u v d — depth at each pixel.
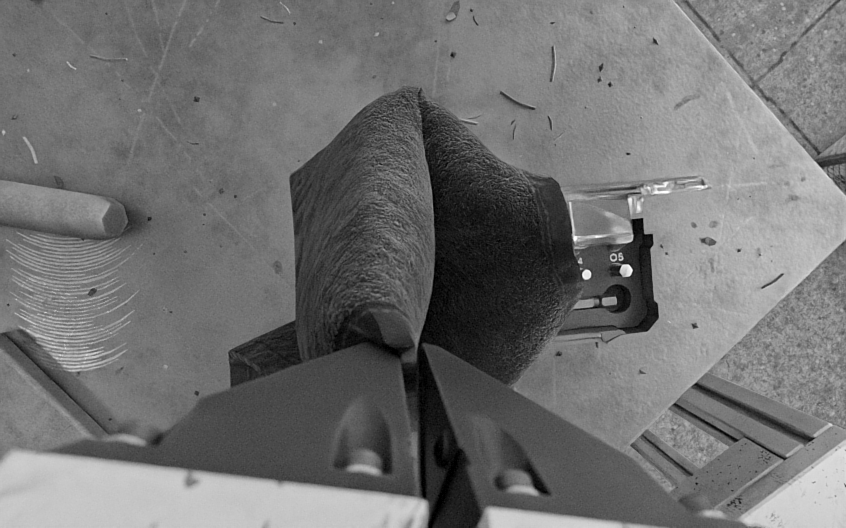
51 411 0.241
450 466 0.066
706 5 1.134
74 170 0.248
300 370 0.078
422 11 0.250
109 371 0.253
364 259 0.119
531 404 0.085
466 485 0.056
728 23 1.138
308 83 0.250
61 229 0.225
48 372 0.252
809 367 1.183
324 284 0.125
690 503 0.060
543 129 0.255
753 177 0.261
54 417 0.241
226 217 0.252
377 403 0.071
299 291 0.168
